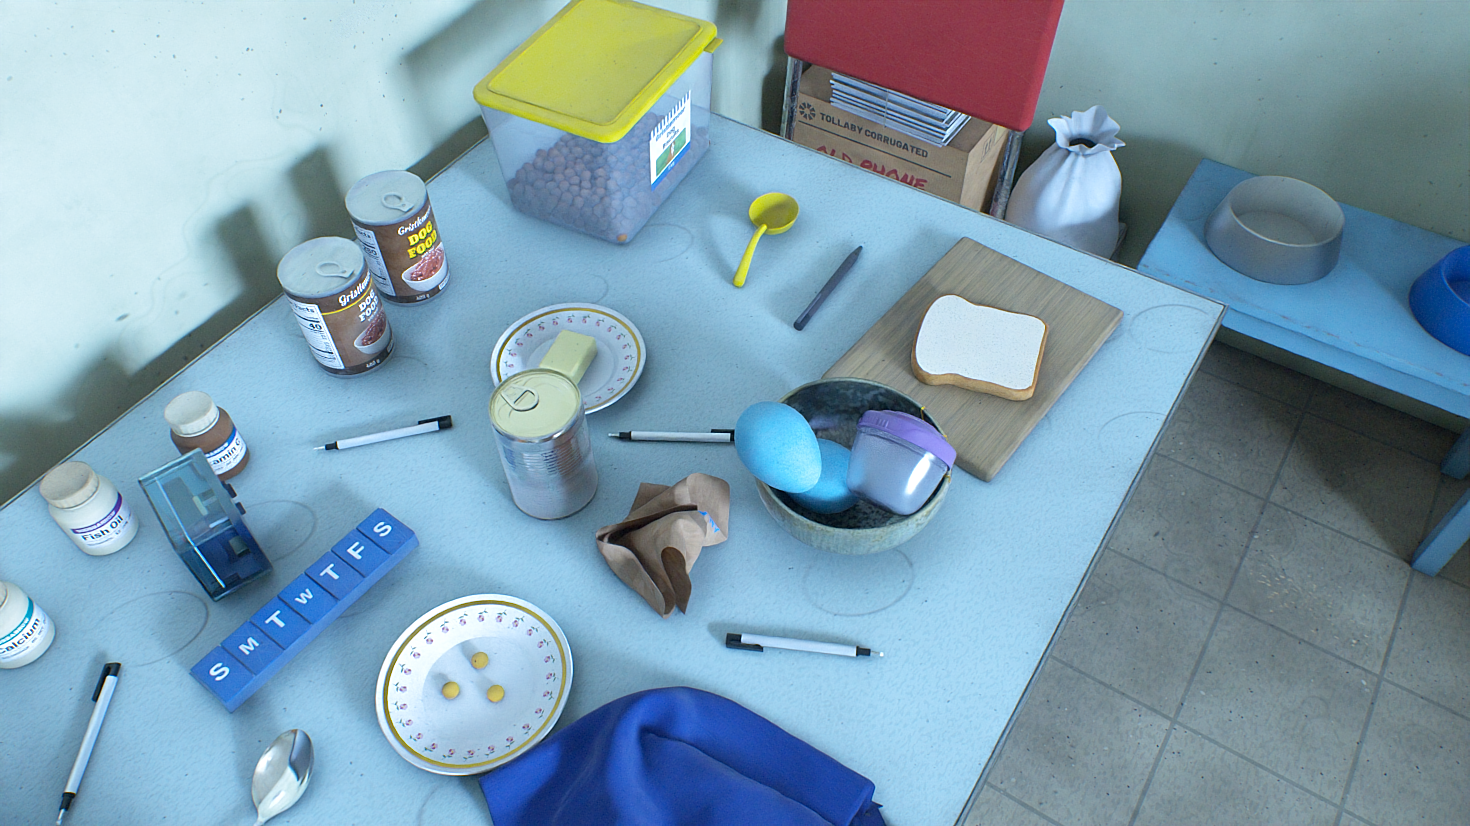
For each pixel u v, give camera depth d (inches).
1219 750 61.03
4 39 32.58
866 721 31.36
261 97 40.90
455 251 44.55
